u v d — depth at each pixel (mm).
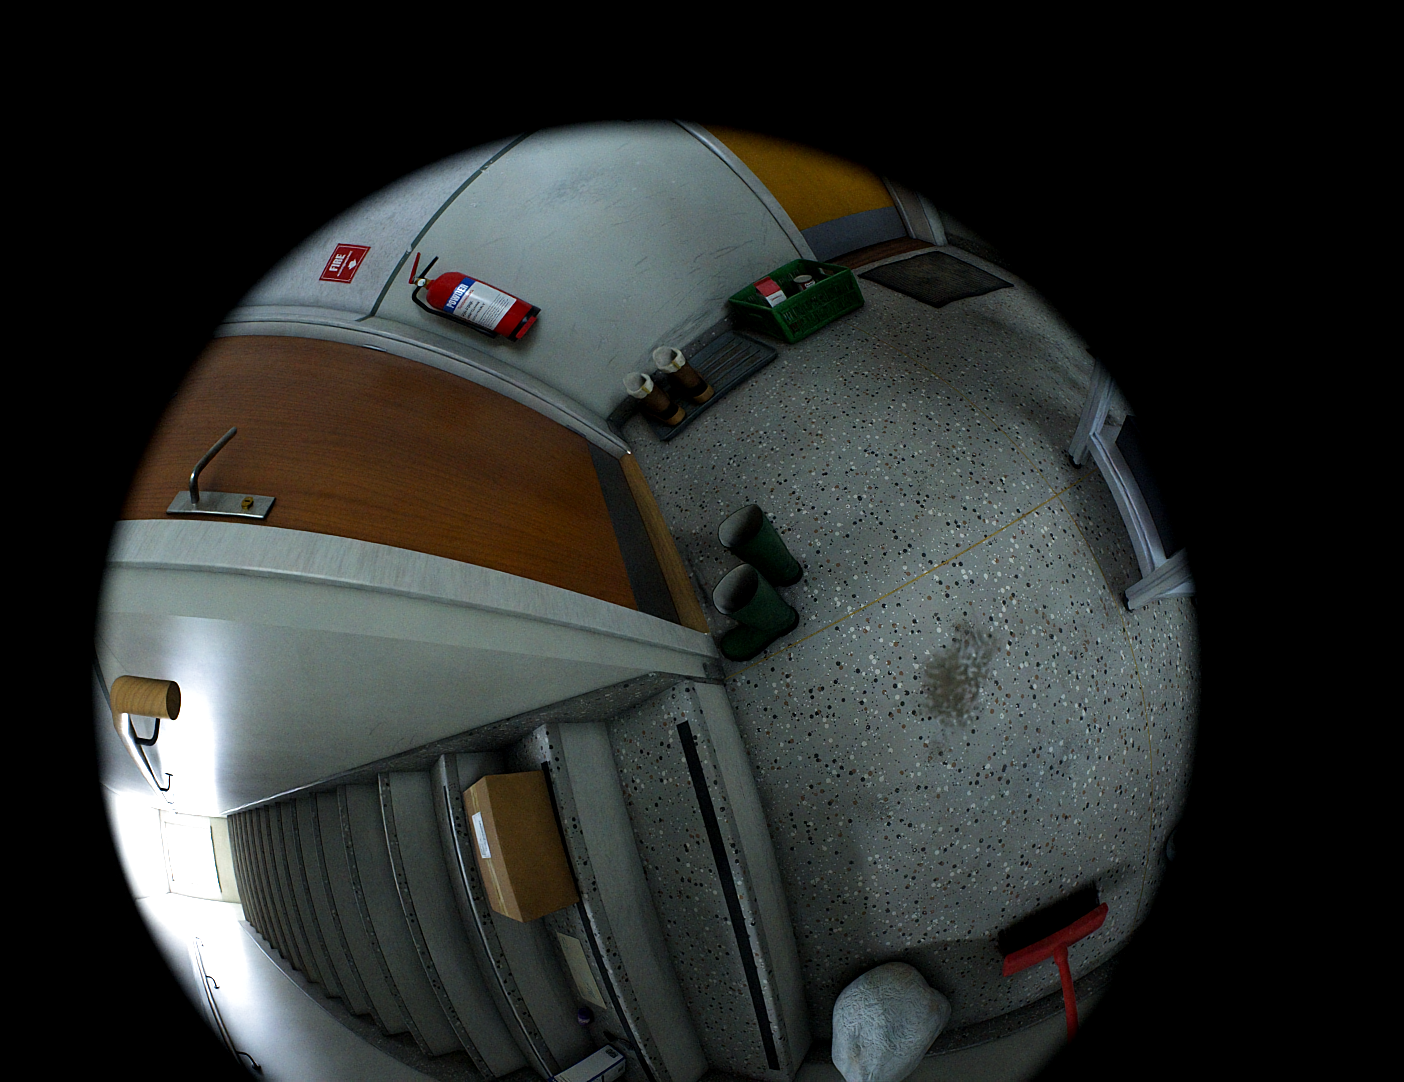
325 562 204
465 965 616
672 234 315
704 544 833
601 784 710
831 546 599
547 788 648
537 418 770
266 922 653
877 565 530
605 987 503
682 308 639
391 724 458
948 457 376
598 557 680
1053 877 172
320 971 542
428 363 472
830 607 604
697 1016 521
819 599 621
